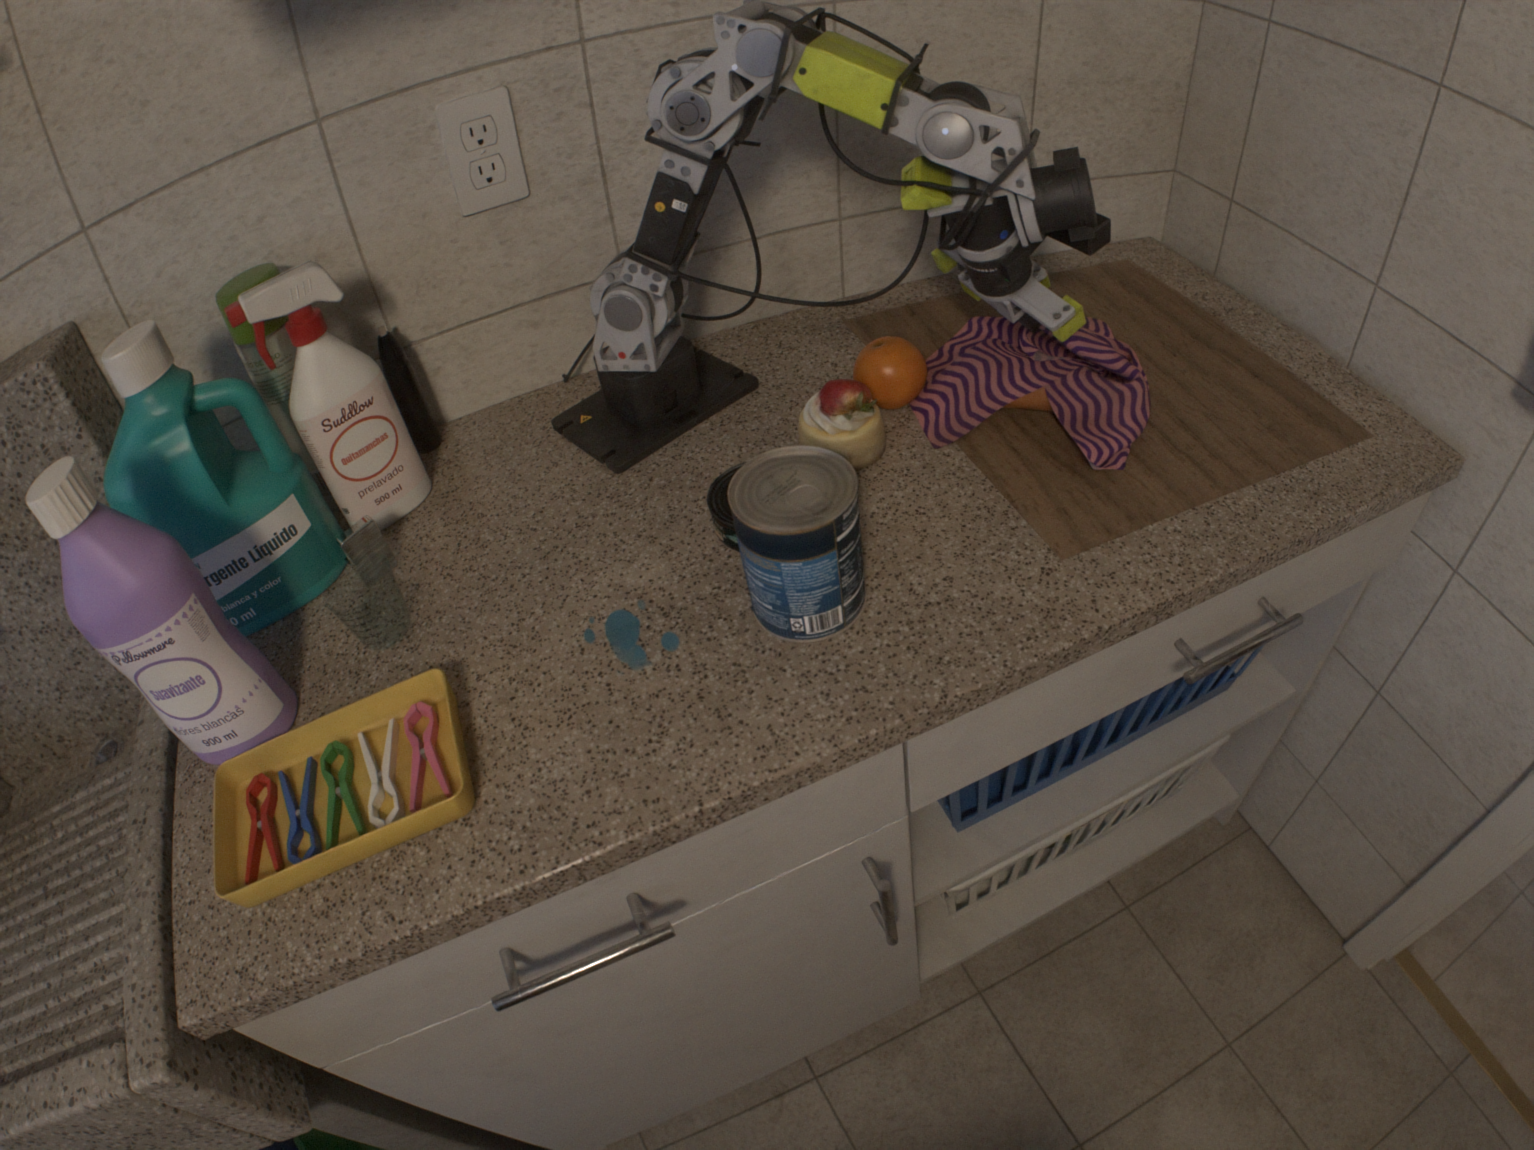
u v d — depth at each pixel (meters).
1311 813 1.343
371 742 0.507
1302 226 0.918
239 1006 0.372
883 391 0.756
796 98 0.737
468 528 0.659
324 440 0.561
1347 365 0.952
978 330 0.890
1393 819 1.166
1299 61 0.804
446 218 0.624
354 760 0.496
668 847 0.551
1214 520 0.719
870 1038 1.227
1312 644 1.134
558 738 0.532
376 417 0.593
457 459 0.721
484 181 0.618
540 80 0.587
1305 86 0.815
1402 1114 1.159
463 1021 0.561
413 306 0.660
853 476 0.558
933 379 0.784
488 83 0.561
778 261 0.865
